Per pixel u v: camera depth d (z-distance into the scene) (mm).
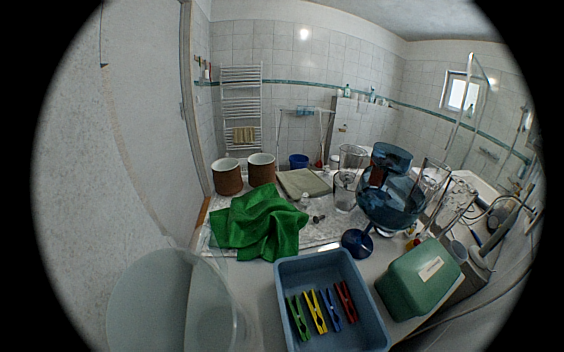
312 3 1146
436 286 131
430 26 802
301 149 2344
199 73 1157
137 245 152
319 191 425
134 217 157
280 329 161
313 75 1746
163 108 781
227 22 1149
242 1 1017
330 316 167
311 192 419
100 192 97
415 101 1787
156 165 755
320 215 360
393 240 297
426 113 1644
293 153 2357
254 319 170
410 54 1552
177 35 696
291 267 224
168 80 772
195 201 1373
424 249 189
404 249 272
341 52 1592
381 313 169
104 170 105
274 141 2187
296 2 1124
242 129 1903
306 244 291
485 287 119
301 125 2127
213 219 316
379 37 1467
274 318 174
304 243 292
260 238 281
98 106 81
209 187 1618
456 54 828
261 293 207
